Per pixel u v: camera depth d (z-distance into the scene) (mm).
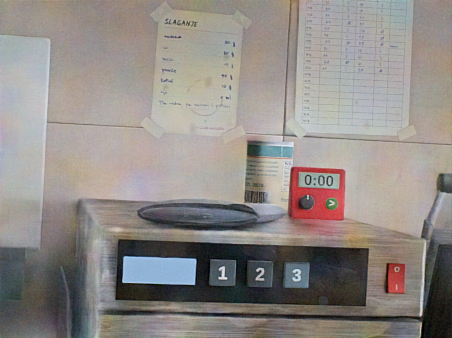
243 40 1839
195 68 1823
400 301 1294
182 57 1818
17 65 1639
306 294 1271
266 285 1258
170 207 1290
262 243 1261
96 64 1795
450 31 1906
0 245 1650
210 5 1827
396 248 1291
